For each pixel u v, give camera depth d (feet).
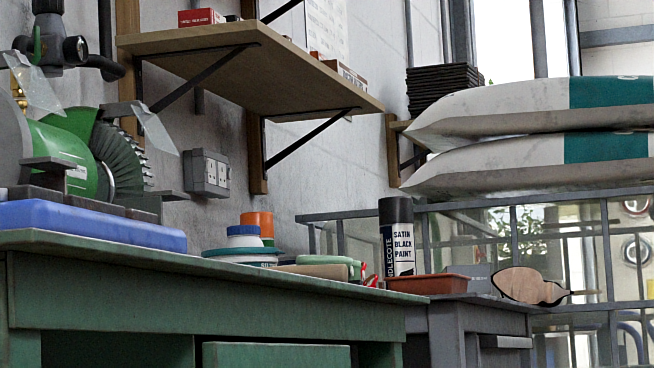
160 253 3.662
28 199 3.299
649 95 10.585
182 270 3.951
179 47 8.548
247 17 10.973
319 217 11.244
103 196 6.754
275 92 10.032
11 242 3.032
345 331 5.629
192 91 9.871
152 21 9.292
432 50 17.955
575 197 10.729
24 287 3.173
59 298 3.328
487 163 10.827
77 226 3.411
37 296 3.227
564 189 10.976
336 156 13.258
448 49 18.981
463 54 19.294
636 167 10.550
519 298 9.642
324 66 9.483
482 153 10.893
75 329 3.395
